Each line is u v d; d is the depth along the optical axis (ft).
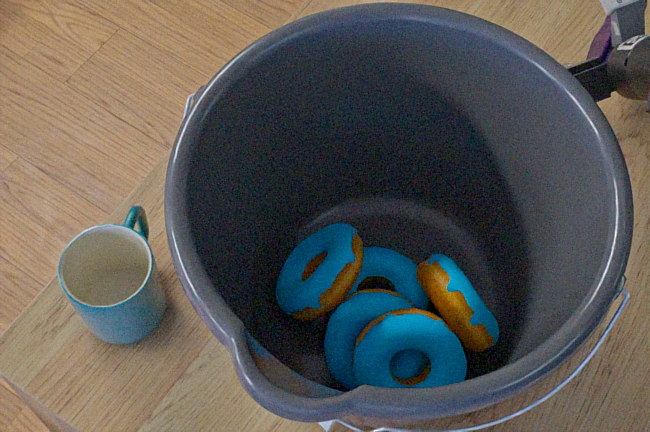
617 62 2.768
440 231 3.174
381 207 3.206
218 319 2.169
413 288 2.943
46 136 6.789
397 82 2.814
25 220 6.462
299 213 3.124
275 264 3.081
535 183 2.772
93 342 2.970
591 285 2.261
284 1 7.449
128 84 7.027
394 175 3.141
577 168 2.554
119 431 2.838
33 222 6.456
